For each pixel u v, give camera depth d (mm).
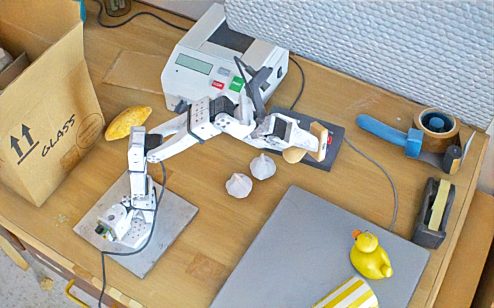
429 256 944
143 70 1254
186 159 1105
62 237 995
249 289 907
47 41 988
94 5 1404
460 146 1053
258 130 782
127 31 1337
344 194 1059
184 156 1109
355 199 1053
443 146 1085
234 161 1103
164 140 1133
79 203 1040
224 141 1133
